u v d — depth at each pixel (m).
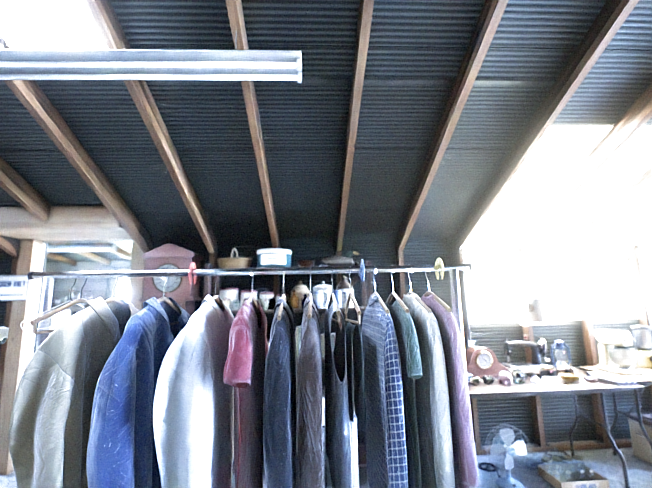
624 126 2.298
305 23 1.756
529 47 1.899
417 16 1.745
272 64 1.558
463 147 2.518
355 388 1.310
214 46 1.837
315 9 1.703
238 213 3.091
